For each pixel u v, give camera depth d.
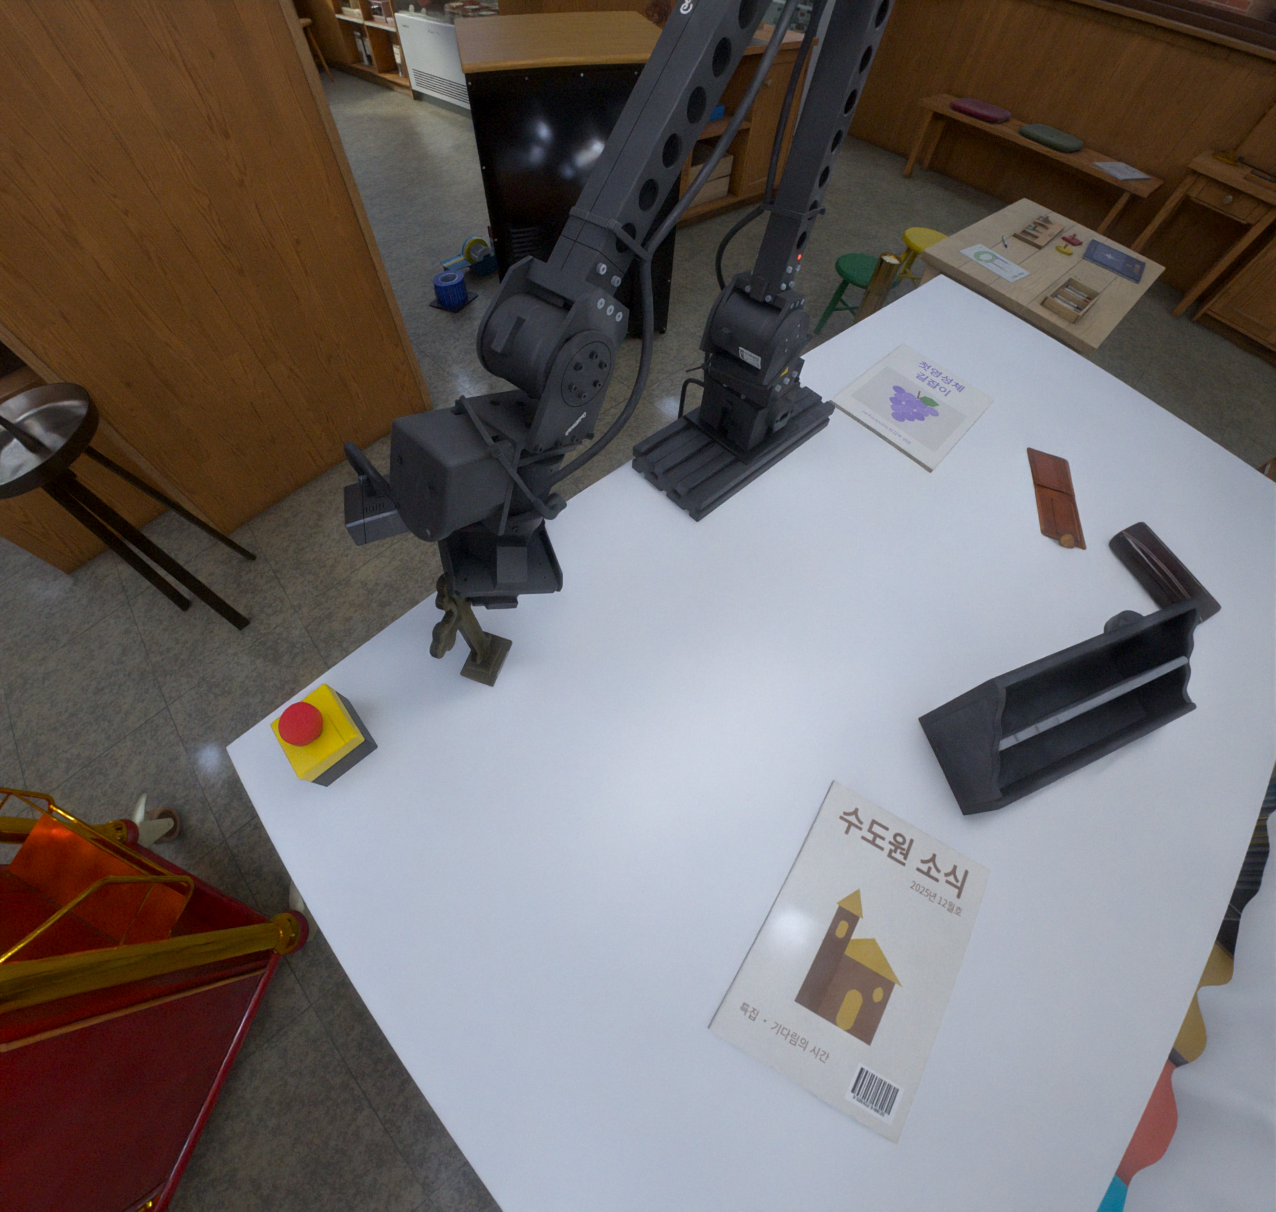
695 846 0.461
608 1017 0.394
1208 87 1.945
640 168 0.241
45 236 0.772
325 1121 0.852
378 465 1.627
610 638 0.556
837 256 2.358
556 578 0.413
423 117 3.335
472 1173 0.825
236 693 1.261
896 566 0.606
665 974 0.410
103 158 0.758
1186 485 0.699
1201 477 0.710
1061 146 2.298
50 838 0.709
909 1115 0.356
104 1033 0.522
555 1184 0.336
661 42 0.223
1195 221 2.265
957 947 0.412
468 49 1.106
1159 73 2.035
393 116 3.366
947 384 0.767
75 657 1.292
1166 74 2.020
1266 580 0.616
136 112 0.746
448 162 2.871
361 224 1.151
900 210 2.694
